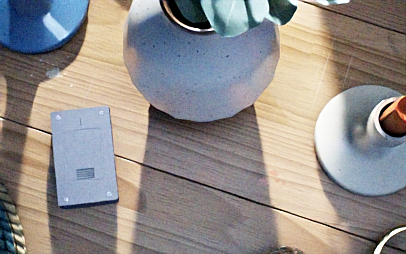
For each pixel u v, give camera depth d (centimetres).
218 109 61.8
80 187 68.0
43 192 69.7
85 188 68.0
